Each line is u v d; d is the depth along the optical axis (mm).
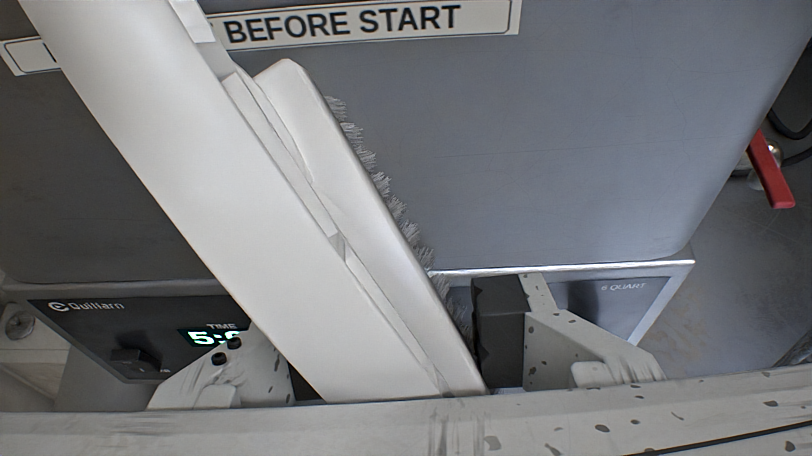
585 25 140
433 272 247
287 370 109
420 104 163
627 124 169
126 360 306
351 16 138
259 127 73
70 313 278
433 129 172
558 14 137
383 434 66
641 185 194
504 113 166
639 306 274
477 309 109
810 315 376
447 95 160
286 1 134
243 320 283
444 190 197
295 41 144
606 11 136
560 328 97
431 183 193
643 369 84
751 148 223
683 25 139
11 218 208
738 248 411
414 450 64
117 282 255
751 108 163
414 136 174
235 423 70
